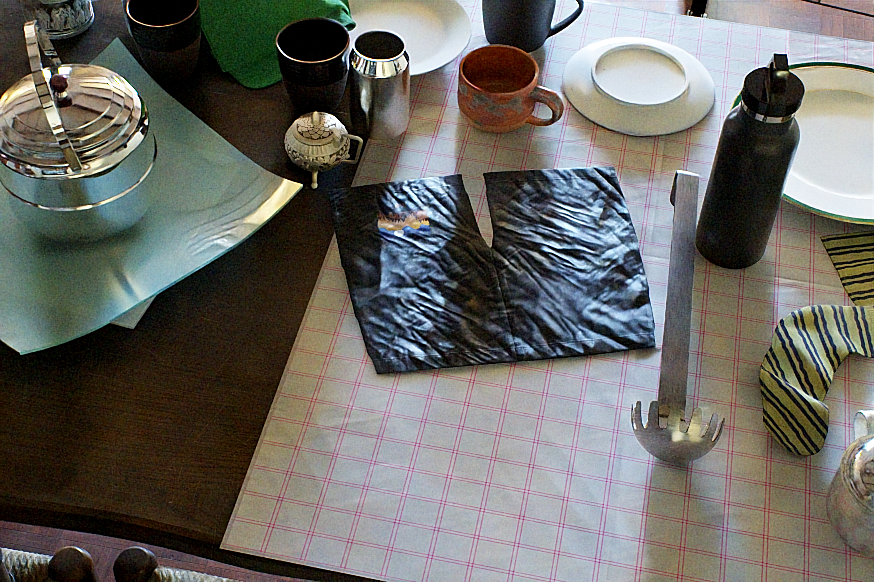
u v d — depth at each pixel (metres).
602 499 1.154
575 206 1.395
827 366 1.256
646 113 1.482
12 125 1.245
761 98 1.190
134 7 1.477
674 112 1.486
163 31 1.440
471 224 1.373
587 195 1.407
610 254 1.350
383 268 1.328
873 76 1.529
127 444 1.180
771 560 1.118
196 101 1.496
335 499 1.146
